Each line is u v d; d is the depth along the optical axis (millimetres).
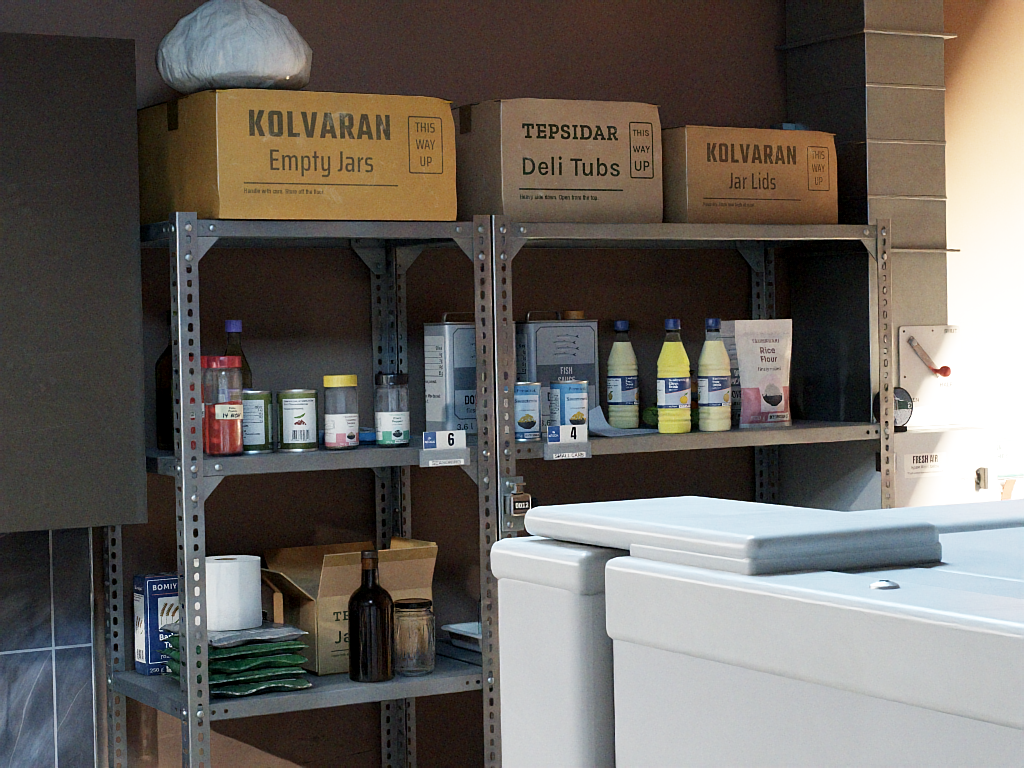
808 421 4459
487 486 3820
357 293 4188
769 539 528
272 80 3599
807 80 4618
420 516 4264
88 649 3911
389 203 3704
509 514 3806
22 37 3501
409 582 3905
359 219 3676
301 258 4126
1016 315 5060
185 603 3532
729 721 524
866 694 475
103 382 3578
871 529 545
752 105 4664
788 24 4671
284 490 4114
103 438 3579
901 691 463
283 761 4120
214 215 3558
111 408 3585
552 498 4419
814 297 4620
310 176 3625
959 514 678
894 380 4490
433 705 4284
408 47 4237
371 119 3684
